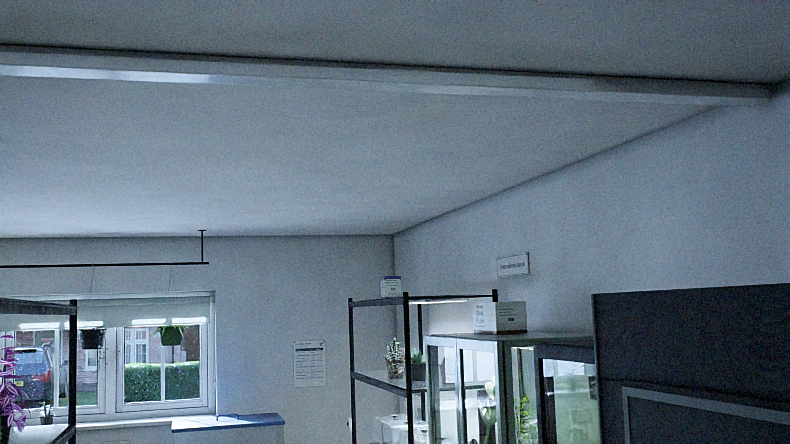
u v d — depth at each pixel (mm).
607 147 2592
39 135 2144
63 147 2303
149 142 2278
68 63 1455
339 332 5186
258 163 2654
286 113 2002
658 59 1661
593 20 1418
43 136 2158
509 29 1449
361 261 5282
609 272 2635
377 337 5251
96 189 3068
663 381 960
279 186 3152
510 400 2405
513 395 2410
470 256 3914
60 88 1717
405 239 5062
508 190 3451
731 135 2044
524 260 3281
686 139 2228
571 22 1424
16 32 1376
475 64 1651
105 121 2018
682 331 923
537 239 3170
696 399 885
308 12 1332
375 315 5264
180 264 4591
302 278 5162
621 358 1052
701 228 2165
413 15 1363
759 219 1947
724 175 2072
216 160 2577
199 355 5112
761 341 797
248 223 4400
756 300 803
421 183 3204
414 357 3709
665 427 945
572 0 1320
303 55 1554
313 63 1582
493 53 1583
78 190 3076
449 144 2455
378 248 5324
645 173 2426
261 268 5098
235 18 1347
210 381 5085
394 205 3855
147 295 5042
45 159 2465
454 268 4146
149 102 1854
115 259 4864
